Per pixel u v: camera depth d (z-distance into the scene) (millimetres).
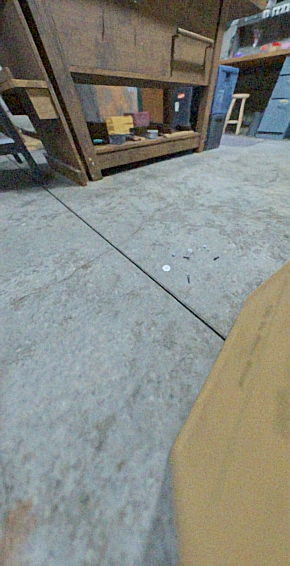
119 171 1150
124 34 721
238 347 226
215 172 1113
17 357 300
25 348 311
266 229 600
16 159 1300
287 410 89
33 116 920
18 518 182
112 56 736
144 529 177
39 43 586
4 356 301
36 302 384
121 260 486
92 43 669
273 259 483
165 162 1321
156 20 770
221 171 1128
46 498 192
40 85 601
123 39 728
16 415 243
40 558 166
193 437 180
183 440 197
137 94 3744
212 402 190
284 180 984
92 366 288
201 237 567
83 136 821
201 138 1454
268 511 68
